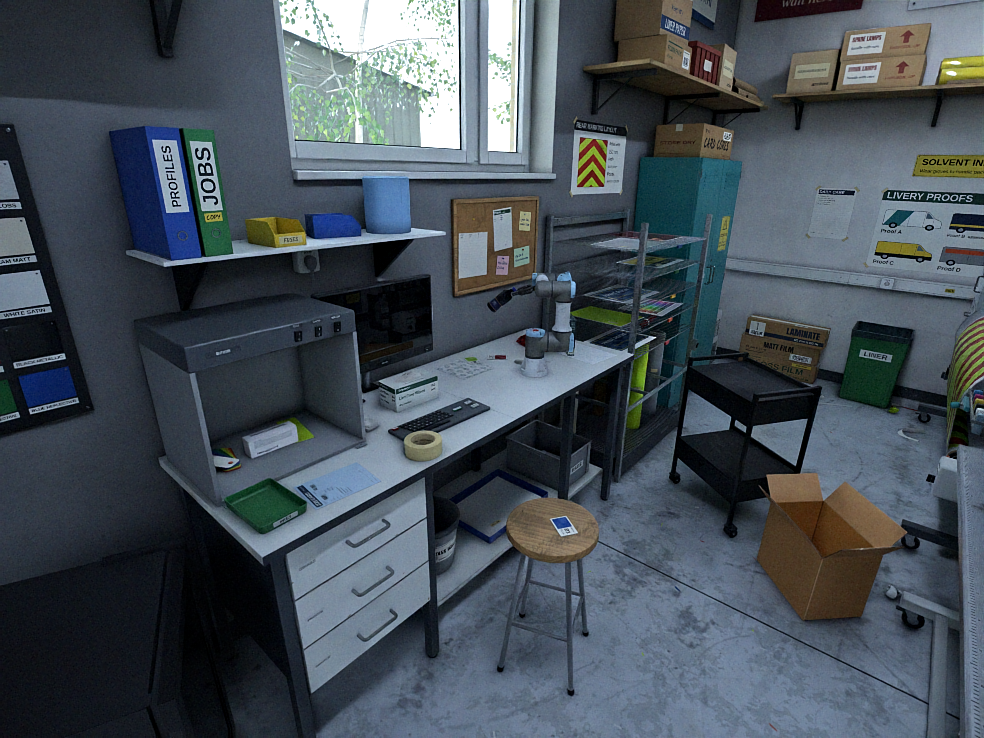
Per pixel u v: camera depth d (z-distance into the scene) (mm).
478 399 2123
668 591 2338
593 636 2104
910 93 3734
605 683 1908
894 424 3956
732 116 4726
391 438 1804
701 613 2221
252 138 1660
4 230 1249
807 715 1795
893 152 4057
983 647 1020
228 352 1339
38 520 1456
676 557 2548
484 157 2689
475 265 2609
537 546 1703
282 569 1344
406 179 1893
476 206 2515
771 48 4392
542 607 2243
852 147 4218
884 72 3666
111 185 1405
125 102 1384
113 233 1435
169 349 1327
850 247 4411
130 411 1575
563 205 3104
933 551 2600
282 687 1870
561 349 2336
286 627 1400
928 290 4114
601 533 2713
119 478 1595
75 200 1353
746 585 2376
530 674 1939
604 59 3071
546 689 1882
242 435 1777
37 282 1322
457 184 2400
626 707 1821
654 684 1905
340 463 1645
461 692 1867
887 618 2199
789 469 2719
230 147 1616
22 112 1233
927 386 4316
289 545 1294
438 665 1969
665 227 3703
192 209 1318
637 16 2930
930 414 4133
